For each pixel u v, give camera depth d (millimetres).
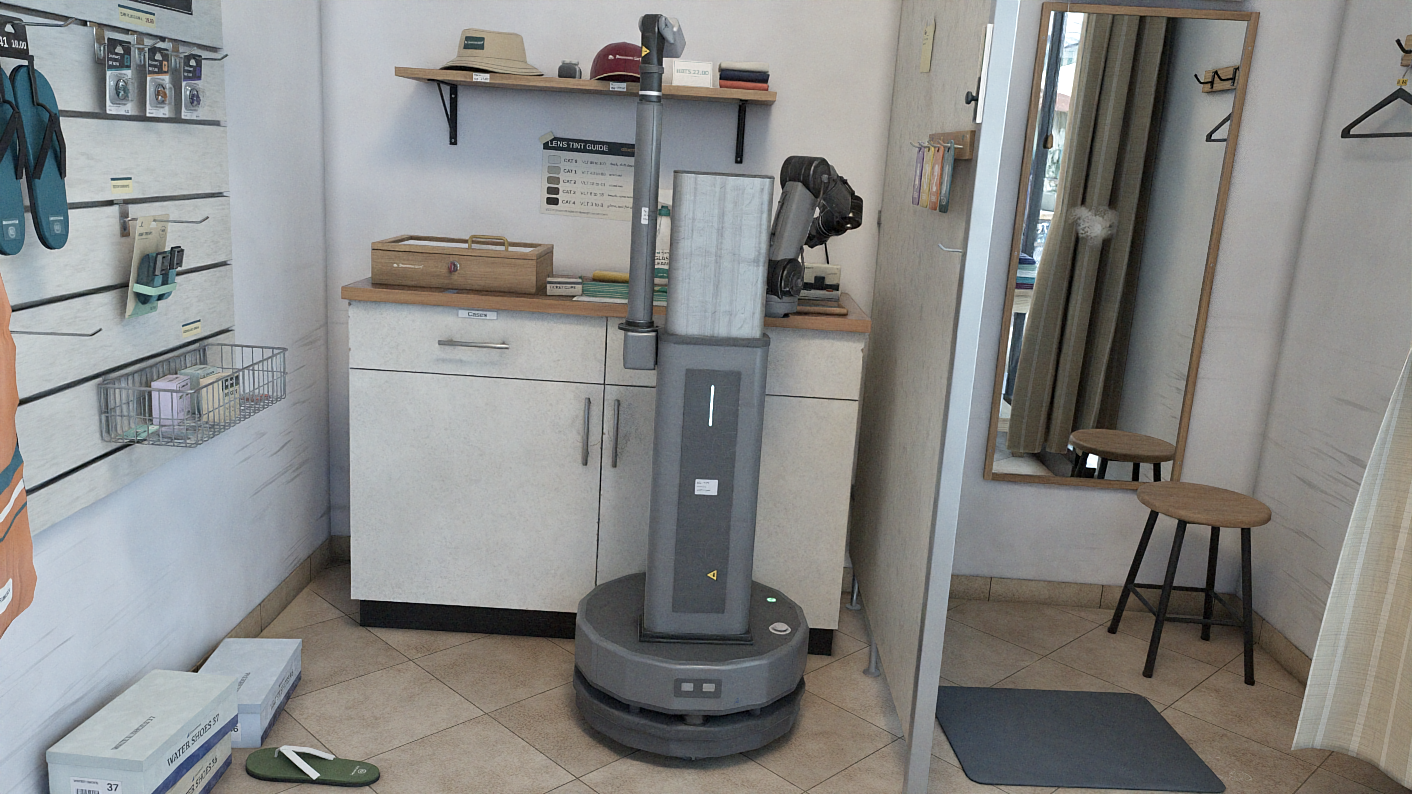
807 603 2738
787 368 2608
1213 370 3101
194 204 2261
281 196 2739
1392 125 2645
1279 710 2709
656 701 2230
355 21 2935
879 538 2688
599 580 2734
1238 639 3109
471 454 2668
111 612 2083
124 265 2014
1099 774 2352
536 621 2826
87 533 1985
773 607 2511
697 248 2141
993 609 3200
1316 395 2884
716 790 2208
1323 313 2877
